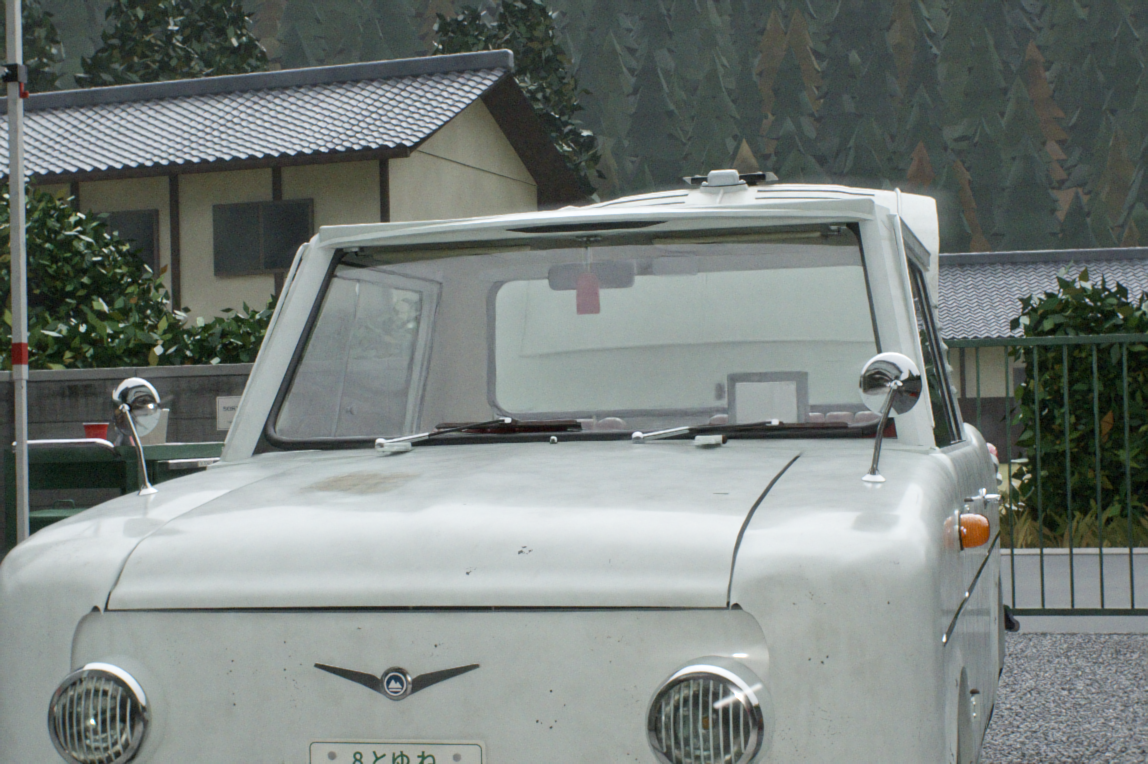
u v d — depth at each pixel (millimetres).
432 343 4250
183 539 2597
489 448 3134
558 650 2349
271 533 2563
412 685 2379
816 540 2382
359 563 2467
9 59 5285
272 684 2432
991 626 4077
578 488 2660
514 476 2769
